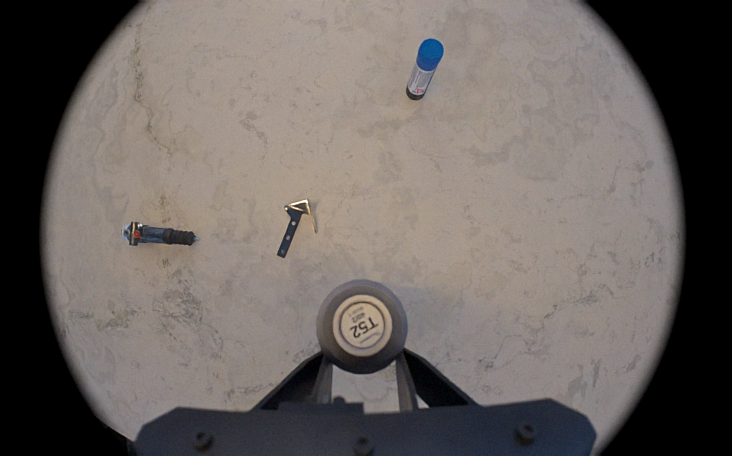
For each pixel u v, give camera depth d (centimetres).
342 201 36.7
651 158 37.1
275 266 36.8
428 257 36.9
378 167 36.7
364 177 36.7
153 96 36.3
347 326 11.9
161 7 36.1
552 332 37.2
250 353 36.9
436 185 36.8
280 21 36.4
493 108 36.8
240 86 36.4
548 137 36.9
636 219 37.1
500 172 36.9
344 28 36.5
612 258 37.2
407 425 6.3
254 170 36.6
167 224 36.6
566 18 36.7
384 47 36.5
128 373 36.8
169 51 36.3
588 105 36.9
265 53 36.4
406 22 36.5
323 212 36.7
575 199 37.0
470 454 5.6
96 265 36.5
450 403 10.9
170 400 36.9
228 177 36.6
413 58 36.6
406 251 36.9
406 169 36.8
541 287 37.1
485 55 36.7
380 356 12.2
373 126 36.7
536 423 6.0
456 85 36.7
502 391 37.2
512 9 36.6
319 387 9.9
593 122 36.9
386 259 36.9
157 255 36.6
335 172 36.7
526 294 37.1
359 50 36.5
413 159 36.8
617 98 36.9
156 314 36.7
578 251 37.1
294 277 36.8
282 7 36.4
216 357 36.9
